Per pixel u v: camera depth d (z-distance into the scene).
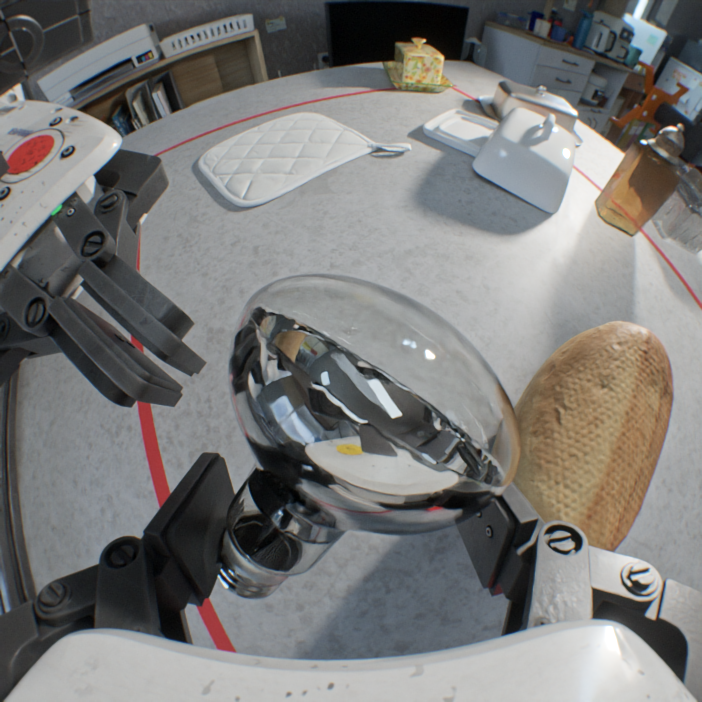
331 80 0.456
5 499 0.134
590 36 0.883
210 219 0.271
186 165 0.329
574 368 0.127
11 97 0.058
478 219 0.261
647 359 0.109
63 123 0.059
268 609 0.133
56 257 0.073
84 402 0.190
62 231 0.060
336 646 0.123
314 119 0.351
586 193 0.292
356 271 0.234
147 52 0.530
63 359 0.207
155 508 0.158
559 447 0.108
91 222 0.063
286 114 0.379
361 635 0.126
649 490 0.148
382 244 0.246
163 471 0.169
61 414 0.184
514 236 0.251
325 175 0.294
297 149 0.311
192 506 0.064
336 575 0.144
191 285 0.235
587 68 0.980
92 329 0.057
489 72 0.525
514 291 0.224
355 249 0.244
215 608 0.131
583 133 0.387
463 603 0.132
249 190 0.278
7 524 0.124
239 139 0.335
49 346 0.063
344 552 0.150
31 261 0.062
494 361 0.199
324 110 0.379
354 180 0.288
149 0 0.491
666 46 0.807
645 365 0.108
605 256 0.244
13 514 0.133
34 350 0.061
